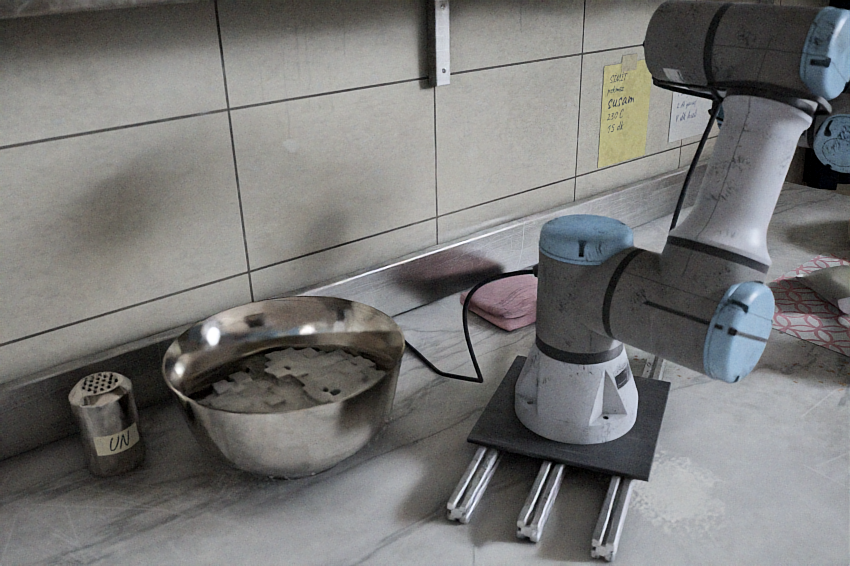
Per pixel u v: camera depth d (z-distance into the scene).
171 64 0.805
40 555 0.672
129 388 0.762
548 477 0.729
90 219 0.802
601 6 1.188
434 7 0.971
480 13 1.043
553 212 1.238
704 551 0.658
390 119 1.005
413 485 0.751
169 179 0.843
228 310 0.846
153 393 0.888
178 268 0.883
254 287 0.955
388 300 1.072
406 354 0.989
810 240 1.314
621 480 0.721
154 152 0.823
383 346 0.829
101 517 0.717
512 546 0.671
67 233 0.792
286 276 0.980
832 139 0.780
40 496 0.746
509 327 1.035
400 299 1.086
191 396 0.791
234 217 0.908
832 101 0.796
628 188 1.345
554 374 0.756
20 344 0.796
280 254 0.964
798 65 0.614
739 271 0.626
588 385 0.746
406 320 1.077
